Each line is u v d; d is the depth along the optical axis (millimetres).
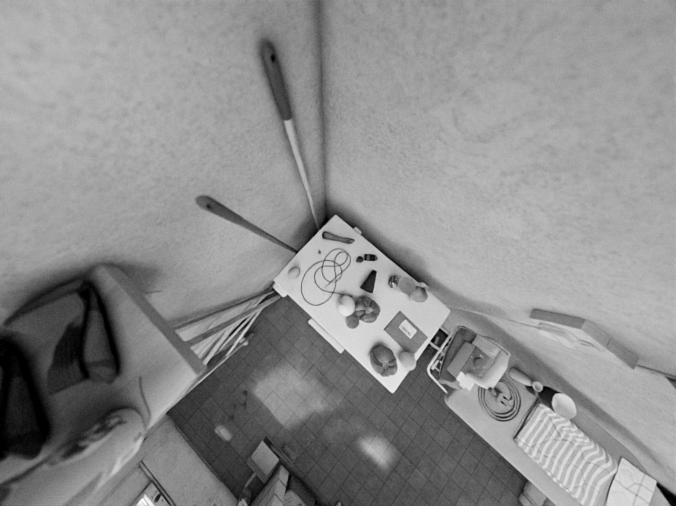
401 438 1247
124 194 210
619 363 324
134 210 231
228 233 431
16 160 139
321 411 1273
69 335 194
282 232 719
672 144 137
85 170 171
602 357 343
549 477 506
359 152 408
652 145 144
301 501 1086
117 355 218
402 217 501
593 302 292
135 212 233
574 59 138
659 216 170
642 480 506
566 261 269
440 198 346
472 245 388
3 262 172
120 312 228
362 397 1296
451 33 171
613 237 207
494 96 184
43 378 211
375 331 608
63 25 117
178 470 1080
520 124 187
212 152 257
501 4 141
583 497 491
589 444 508
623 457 518
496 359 470
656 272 205
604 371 412
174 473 1059
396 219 534
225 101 224
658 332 257
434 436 1253
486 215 304
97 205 197
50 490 137
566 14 127
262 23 198
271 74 231
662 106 129
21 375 204
